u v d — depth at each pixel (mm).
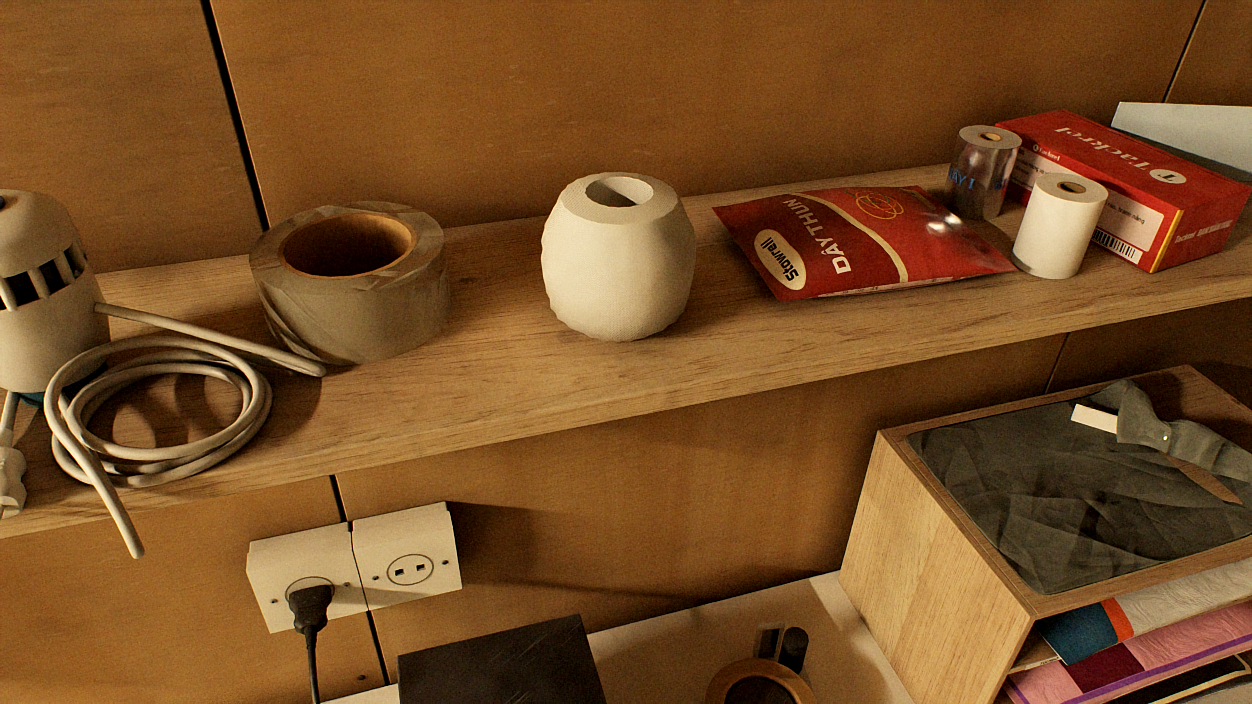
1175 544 749
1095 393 908
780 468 899
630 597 954
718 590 997
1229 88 770
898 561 869
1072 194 548
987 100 698
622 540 891
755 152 661
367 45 531
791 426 864
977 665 767
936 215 600
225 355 467
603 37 573
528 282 561
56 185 525
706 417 819
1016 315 538
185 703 838
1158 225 565
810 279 536
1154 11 696
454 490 777
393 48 537
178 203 554
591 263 463
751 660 866
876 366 518
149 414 452
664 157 640
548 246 481
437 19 535
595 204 468
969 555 751
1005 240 615
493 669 745
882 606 916
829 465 921
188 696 833
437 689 729
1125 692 794
